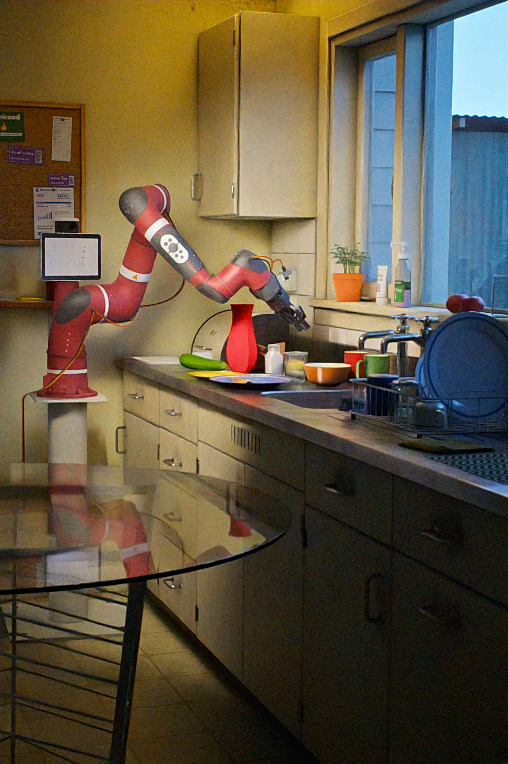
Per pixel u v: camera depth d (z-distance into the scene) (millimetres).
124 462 4843
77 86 4687
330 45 4392
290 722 3189
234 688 3826
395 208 4005
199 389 3804
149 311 4858
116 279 4416
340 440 2791
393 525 2593
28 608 4609
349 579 2814
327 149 4423
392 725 2619
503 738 2193
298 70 4472
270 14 4418
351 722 2822
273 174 4478
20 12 4594
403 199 3970
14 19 4590
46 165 4667
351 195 4439
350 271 4465
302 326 4205
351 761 2827
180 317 4901
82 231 4728
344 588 2842
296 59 4465
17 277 4682
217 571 3745
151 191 4192
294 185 4508
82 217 4723
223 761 3278
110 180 4760
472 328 2973
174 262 4104
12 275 4675
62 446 4369
